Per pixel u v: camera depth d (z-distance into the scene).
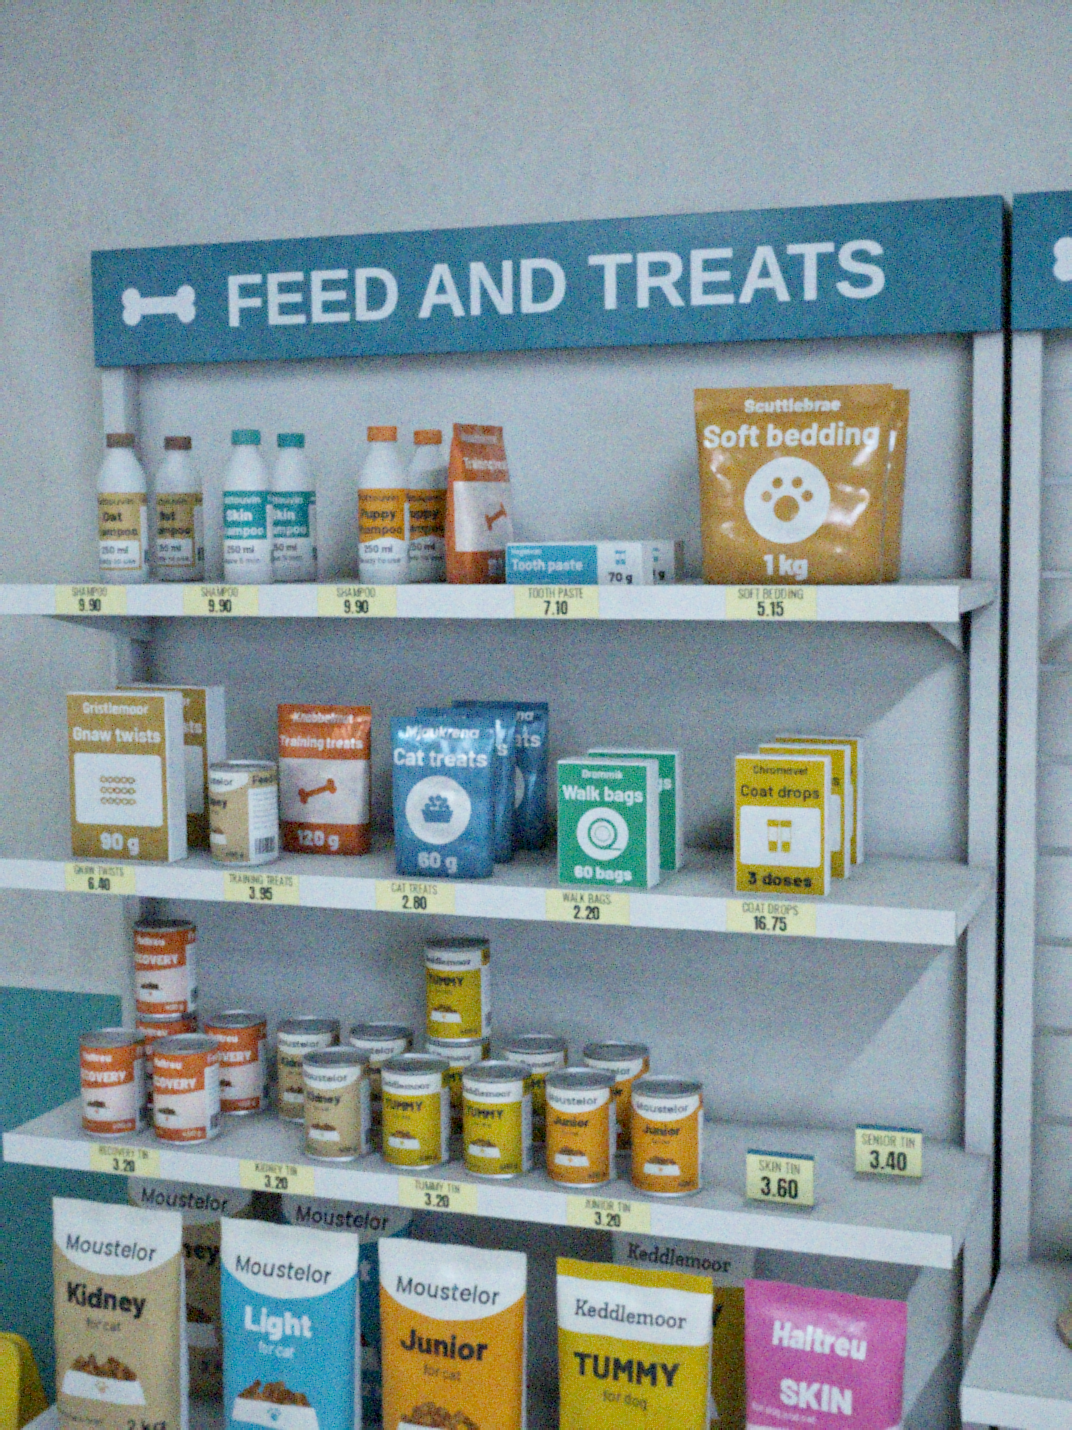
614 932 2.389
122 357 2.473
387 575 2.158
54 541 2.635
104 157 2.554
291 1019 2.422
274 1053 2.560
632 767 2.080
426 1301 2.187
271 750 2.518
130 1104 2.326
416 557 2.270
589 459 2.342
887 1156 2.151
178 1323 2.313
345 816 2.304
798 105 2.256
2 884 2.301
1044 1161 2.245
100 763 2.293
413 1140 2.190
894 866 2.203
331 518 2.459
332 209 2.457
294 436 2.323
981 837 2.195
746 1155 2.234
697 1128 2.105
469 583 2.124
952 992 2.261
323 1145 2.226
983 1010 2.213
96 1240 2.331
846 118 2.239
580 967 2.408
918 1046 2.280
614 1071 2.231
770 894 2.051
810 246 2.178
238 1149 2.275
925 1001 2.272
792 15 2.248
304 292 2.383
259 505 2.209
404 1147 2.192
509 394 2.367
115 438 2.261
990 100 2.186
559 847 2.117
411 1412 2.182
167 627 2.551
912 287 2.146
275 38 2.460
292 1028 2.387
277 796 2.522
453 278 2.319
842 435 2.006
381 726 2.465
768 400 2.040
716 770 2.328
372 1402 2.394
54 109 2.571
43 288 2.603
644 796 2.079
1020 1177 2.218
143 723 2.270
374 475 2.147
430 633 2.431
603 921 2.060
